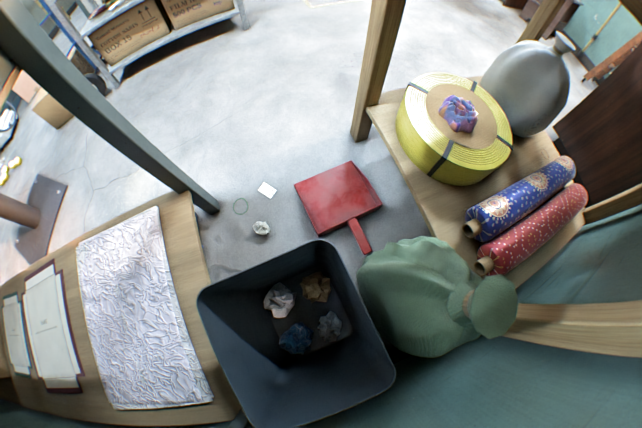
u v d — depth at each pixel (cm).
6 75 9.4
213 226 73.4
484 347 37.0
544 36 115.1
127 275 47.9
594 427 6.3
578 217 52.1
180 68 98.0
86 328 44.2
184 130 85.4
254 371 38.3
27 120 103.4
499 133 49.1
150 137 85.3
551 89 38.7
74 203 77.5
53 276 48.0
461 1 122.0
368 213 73.1
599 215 45.1
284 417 30.5
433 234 52.9
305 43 99.2
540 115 45.0
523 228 44.4
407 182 57.4
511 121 54.2
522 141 60.4
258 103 87.9
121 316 44.7
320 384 39.1
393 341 39.6
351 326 63.5
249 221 73.8
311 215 73.6
